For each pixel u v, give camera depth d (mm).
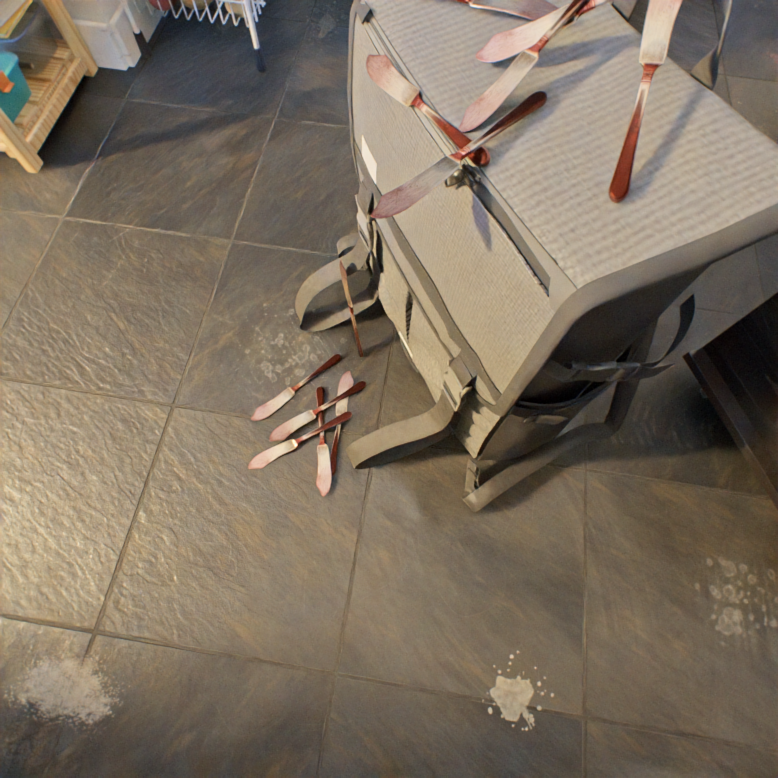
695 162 347
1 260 904
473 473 738
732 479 773
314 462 770
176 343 845
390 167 504
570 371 423
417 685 655
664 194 343
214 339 850
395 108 452
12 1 954
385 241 630
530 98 382
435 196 432
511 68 382
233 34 1168
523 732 637
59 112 1020
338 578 705
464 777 617
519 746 631
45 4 963
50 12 977
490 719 642
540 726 640
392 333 862
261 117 1062
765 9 1254
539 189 360
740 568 722
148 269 903
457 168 360
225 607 687
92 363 827
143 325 858
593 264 331
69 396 804
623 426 804
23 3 954
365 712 642
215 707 641
